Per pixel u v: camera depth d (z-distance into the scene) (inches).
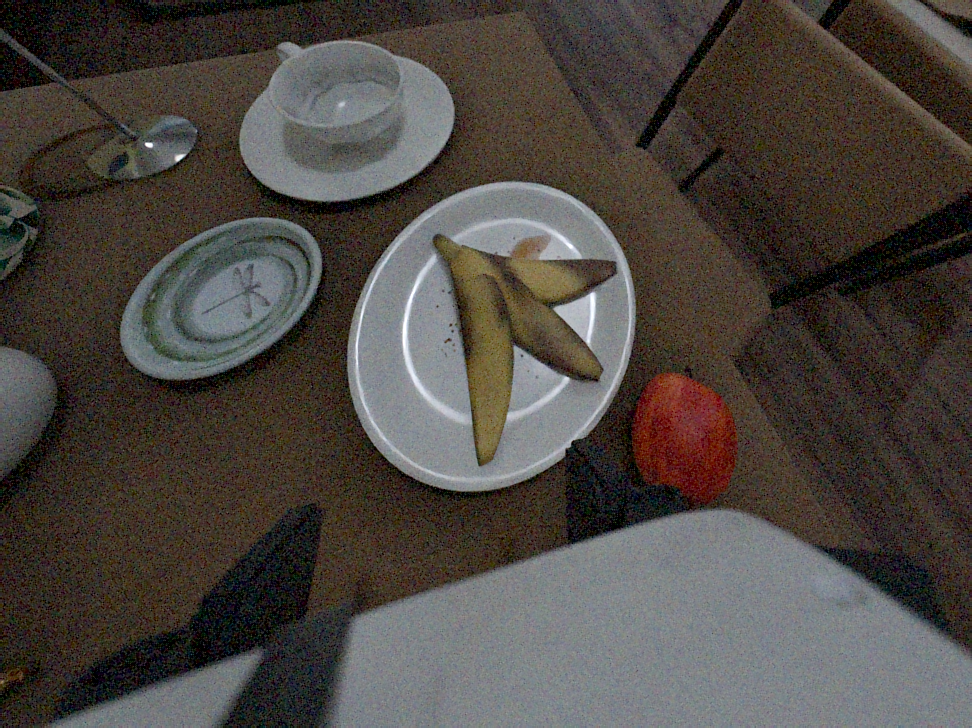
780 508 10.82
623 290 12.47
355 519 8.73
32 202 10.14
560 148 15.92
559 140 16.14
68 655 6.95
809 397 40.11
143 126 12.12
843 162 20.41
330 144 13.23
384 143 13.70
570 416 10.29
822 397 40.44
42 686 6.73
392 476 9.27
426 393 9.97
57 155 11.33
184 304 9.86
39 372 8.00
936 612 2.25
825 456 37.33
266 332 9.86
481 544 9.00
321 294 11.00
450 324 10.99
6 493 7.77
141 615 7.36
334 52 13.03
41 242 10.12
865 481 36.96
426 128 14.37
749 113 23.46
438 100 15.02
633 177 29.44
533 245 12.86
